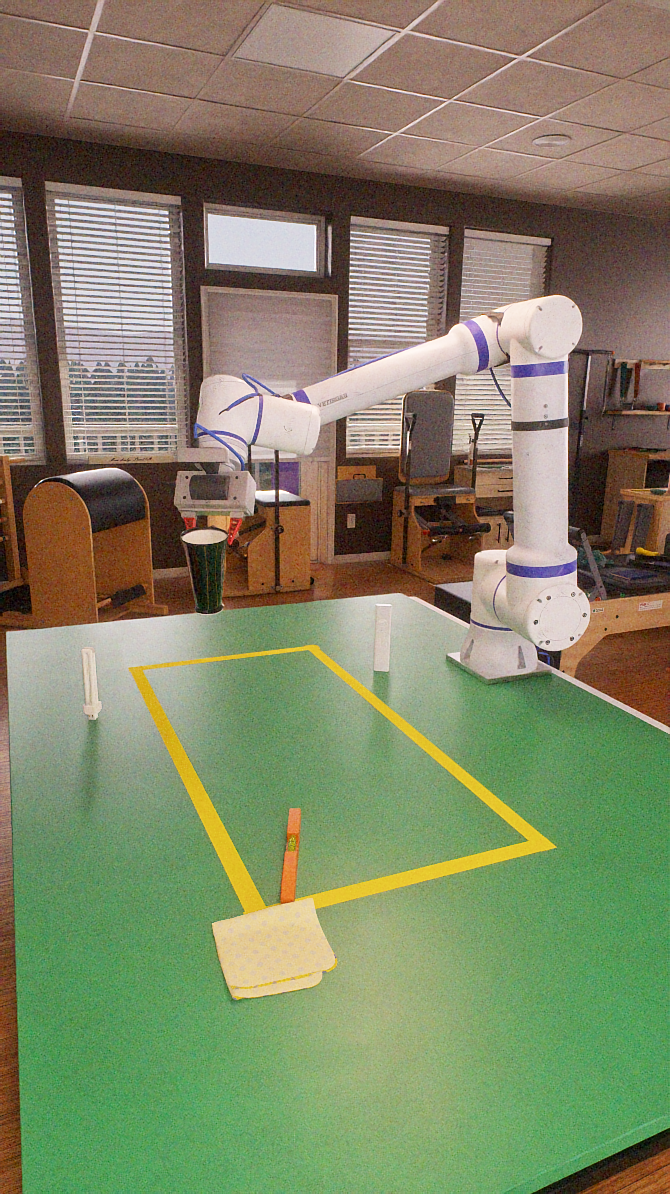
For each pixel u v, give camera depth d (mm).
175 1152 721
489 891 1104
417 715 1694
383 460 6222
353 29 3249
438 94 3956
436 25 3208
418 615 2442
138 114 4324
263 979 927
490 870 1152
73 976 933
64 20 3219
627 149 4800
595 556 4023
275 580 5324
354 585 5615
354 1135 740
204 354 5414
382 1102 775
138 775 1414
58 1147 724
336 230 5581
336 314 5728
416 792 1371
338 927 1025
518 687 1864
